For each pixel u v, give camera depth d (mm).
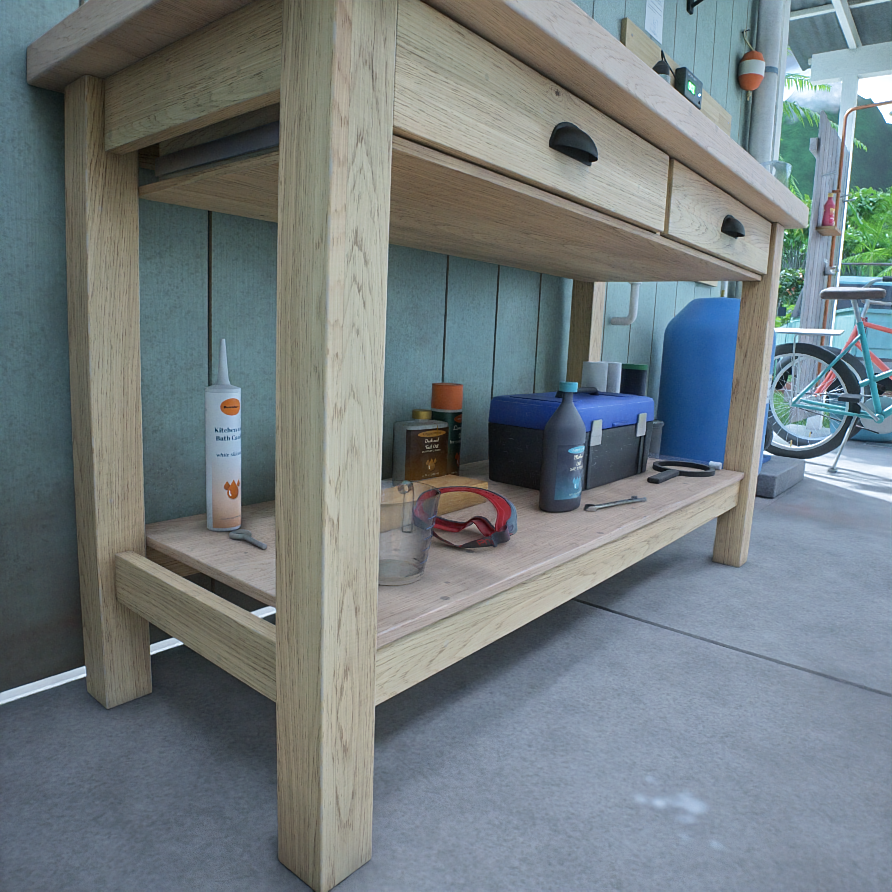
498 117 694
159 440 1048
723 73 2713
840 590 1528
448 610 750
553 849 706
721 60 2679
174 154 820
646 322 2416
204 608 758
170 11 627
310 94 530
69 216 850
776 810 774
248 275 1132
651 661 1151
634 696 1032
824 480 2879
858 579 1608
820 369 4347
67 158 841
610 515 1167
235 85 631
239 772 809
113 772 792
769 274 1556
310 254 547
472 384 1659
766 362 1605
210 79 657
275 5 583
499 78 687
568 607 1377
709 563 1694
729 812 770
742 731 942
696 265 1351
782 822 754
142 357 1009
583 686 1058
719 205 1243
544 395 1458
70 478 949
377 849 696
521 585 883
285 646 622
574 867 681
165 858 664
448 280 1536
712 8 2543
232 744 865
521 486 1363
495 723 945
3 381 864
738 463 1645
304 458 577
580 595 1446
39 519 923
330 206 529
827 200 3908
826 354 3160
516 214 903
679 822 752
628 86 790
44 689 964
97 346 850
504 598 855
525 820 750
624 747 897
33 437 903
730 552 1677
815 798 797
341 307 551
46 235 880
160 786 774
